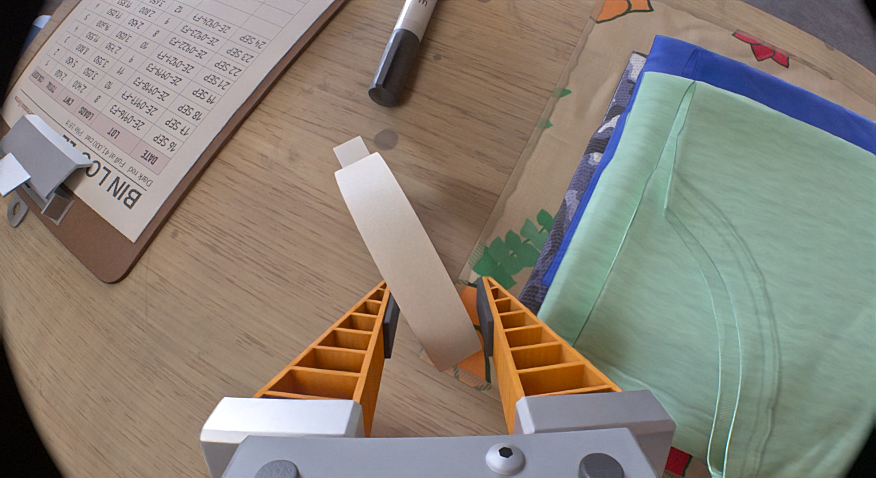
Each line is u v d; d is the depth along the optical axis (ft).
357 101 0.760
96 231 0.675
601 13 0.817
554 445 0.190
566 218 0.652
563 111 0.739
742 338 0.523
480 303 0.443
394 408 0.585
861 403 0.481
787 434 0.489
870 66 4.382
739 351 0.521
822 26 4.580
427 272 0.377
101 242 0.668
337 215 0.686
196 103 0.756
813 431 0.485
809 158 0.604
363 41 0.808
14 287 0.654
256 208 0.694
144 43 0.818
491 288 0.449
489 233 0.666
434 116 0.745
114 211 0.685
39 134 0.715
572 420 0.236
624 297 0.574
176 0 0.858
